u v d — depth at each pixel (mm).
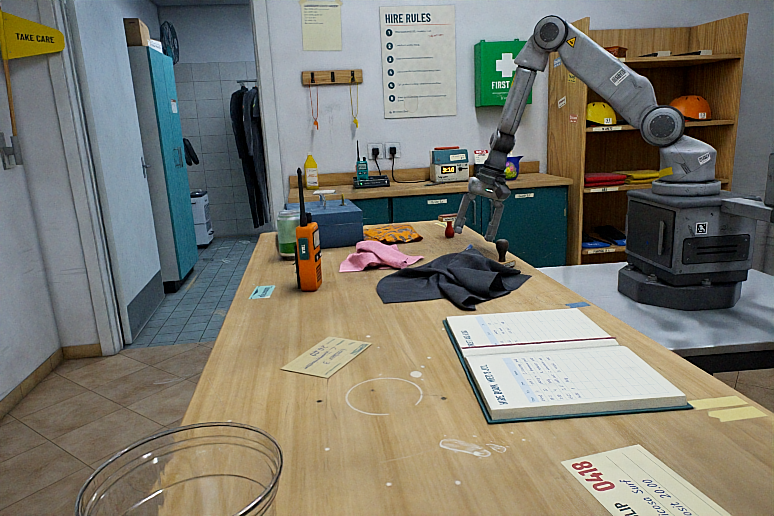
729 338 933
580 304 919
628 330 800
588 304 917
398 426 577
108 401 2639
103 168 3112
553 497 458
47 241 3017
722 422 555
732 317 1025
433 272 1075
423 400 628
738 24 2899
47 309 3043
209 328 3557
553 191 2912
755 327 974
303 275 1056
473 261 1080
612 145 3351
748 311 1051
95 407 2587
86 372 2980
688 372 663
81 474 2075
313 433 572
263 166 6162
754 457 497
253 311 967
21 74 2815
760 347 915
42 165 2926
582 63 1132
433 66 3097
